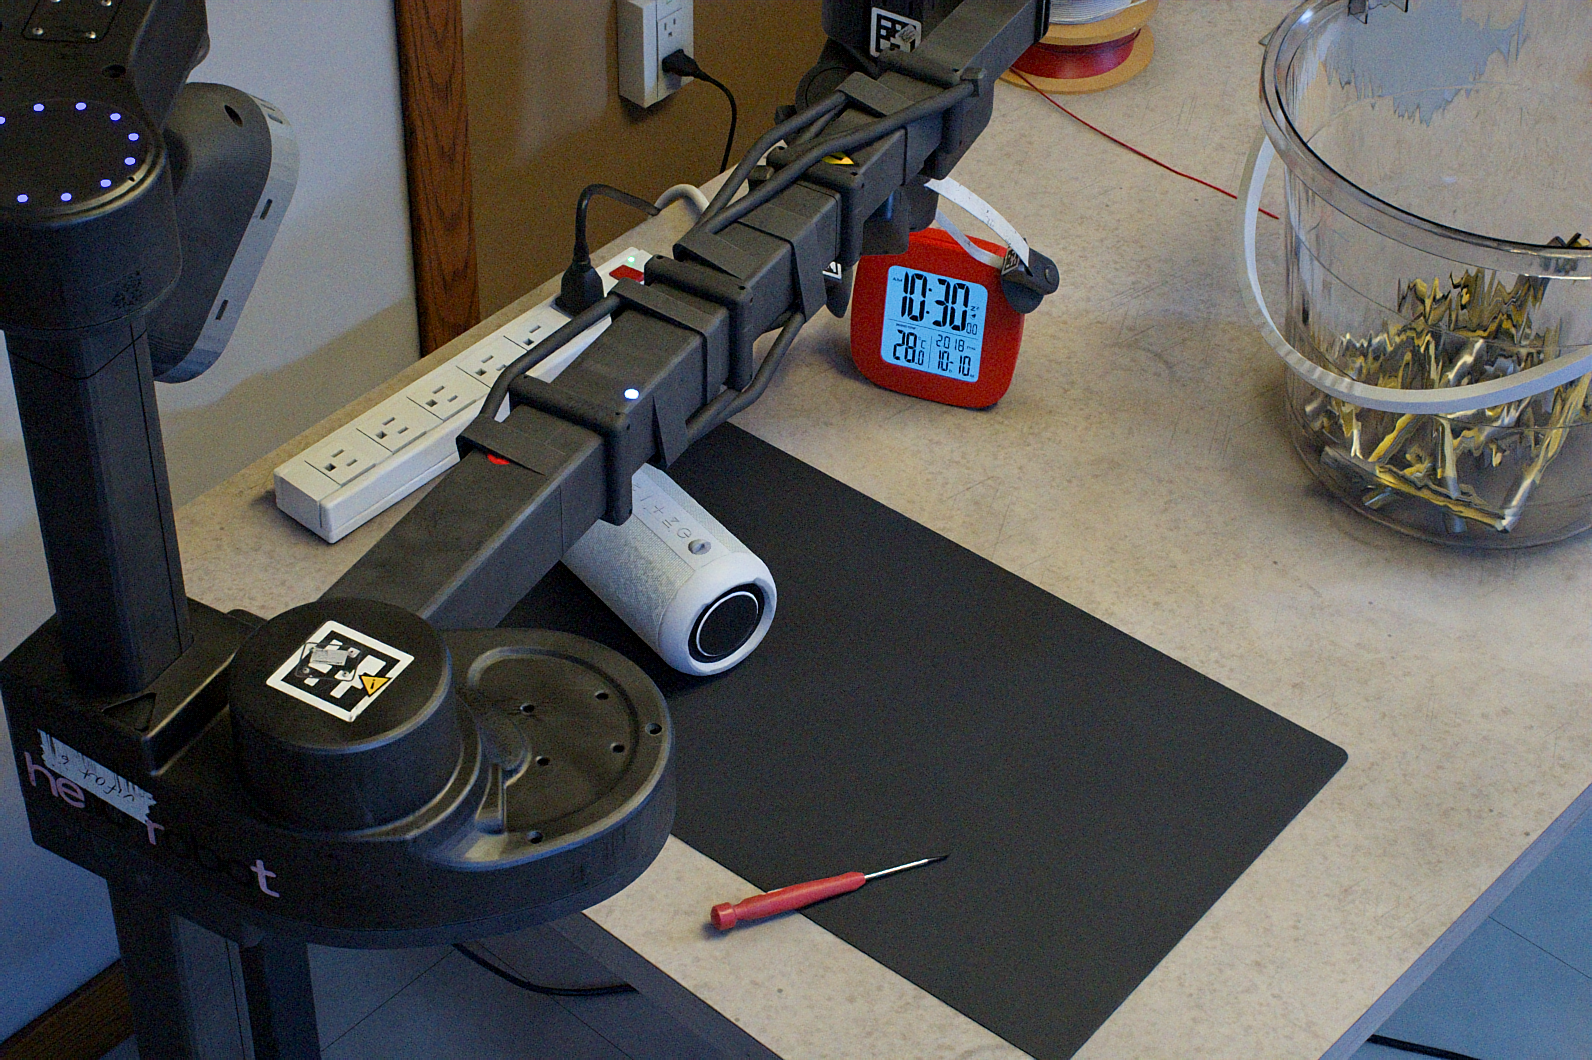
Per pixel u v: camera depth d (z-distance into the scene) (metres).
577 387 1.397
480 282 3.061
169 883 1.221
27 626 2.263
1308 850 1.728
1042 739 1.787
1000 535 1.920
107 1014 2.532
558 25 2.972
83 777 1.208
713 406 1.451
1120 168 2.214
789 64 3.290
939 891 1.699
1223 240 2.152
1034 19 1.670
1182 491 1.953
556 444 1.365
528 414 1.380
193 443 2.309
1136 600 1.878
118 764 1.190
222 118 1.228
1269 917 1.691
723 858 1.715
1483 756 1.784
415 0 2.254
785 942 1.672
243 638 1.213
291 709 1.150
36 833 1.254
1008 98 2.278
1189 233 2.157
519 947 2.649
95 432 1.107
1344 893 1.705
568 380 1.401
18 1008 2.457
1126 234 2.155
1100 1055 1.618
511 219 3.053
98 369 1.094
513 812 1.206
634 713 1.245
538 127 3.019
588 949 1.702
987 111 1.725
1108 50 2.282
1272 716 1.804
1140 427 1.999
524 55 2.954
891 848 1.723
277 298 2.307
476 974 2.626
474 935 1.204
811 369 2.038
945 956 1.665
